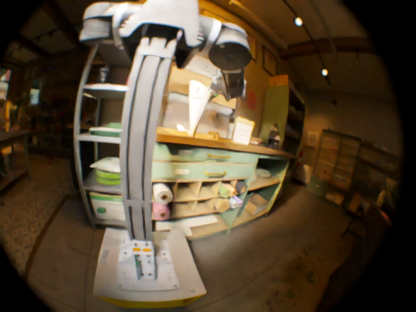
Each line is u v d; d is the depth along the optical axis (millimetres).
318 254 450
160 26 136
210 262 661
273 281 396
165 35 145
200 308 278
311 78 1671
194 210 728
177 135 530
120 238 355
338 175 1445
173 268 283
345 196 1061
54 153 1461
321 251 463
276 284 359
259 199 1365
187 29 132
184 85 776
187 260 334
